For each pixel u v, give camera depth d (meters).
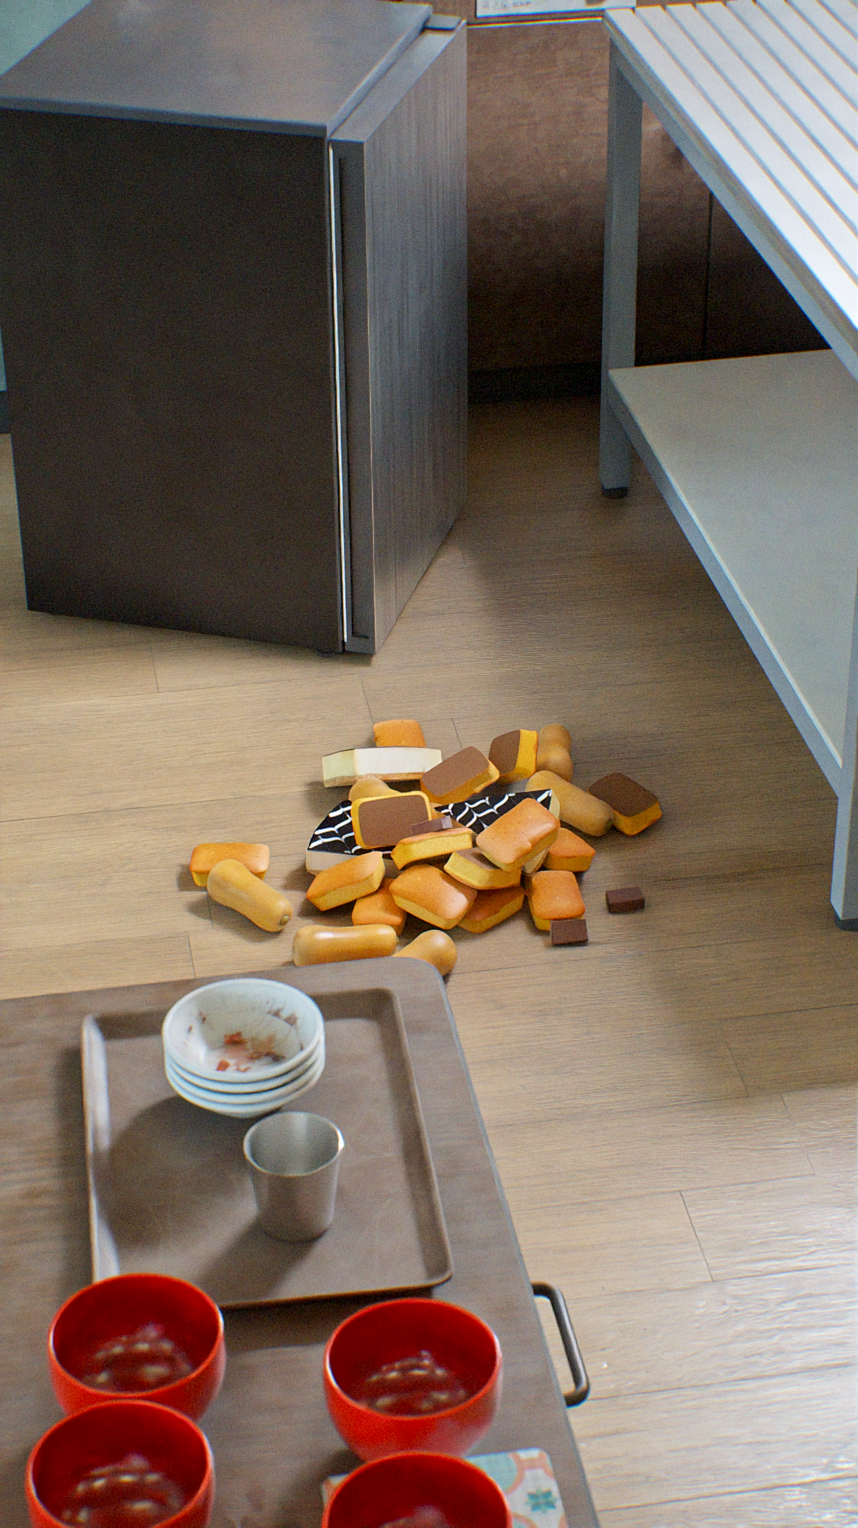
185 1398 1.898
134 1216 2.143
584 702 4.158
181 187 3.917
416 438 4.288
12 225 4.018
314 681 4.214
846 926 3.673
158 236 3.966
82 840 3.864
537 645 4.298
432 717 4.125
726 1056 3.460
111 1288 1.978
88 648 4.300
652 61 4.108
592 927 3.687
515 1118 3.364
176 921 3.704
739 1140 3.328
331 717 4.129
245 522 4.173
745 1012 3.534
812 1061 3.452
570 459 4.823
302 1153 2.144
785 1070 3.438
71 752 4.053
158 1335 1.998
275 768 4.013
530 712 4.135
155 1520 1.872
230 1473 1.929
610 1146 3.321
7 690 4.198
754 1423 2.949
